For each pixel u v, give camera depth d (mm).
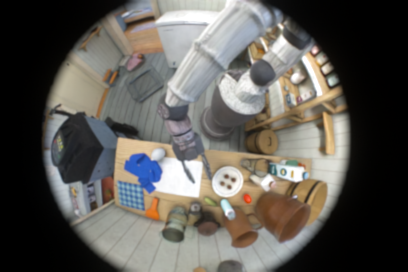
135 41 1618
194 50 110
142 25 1758
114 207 427
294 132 726
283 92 622
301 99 541
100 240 167
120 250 174
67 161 311
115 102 1384
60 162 265
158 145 496
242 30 74
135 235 289
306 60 304
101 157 531
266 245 252
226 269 156
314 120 494
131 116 1348
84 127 474
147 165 479
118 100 1387
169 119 206
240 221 323
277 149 954
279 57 211
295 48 150
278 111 973
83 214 661
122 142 498
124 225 324
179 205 457
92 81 1061
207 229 338
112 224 293
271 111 1109
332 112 297
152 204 441
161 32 755
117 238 227
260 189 466
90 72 890
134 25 1805
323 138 404
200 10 657
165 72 1446
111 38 933
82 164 393
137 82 1427
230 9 57
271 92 1093
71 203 643
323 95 257
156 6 568
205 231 336
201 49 101
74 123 420
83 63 685
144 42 1593
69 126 376
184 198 462
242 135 1313
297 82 585
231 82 525
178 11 654
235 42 89
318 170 413
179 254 243
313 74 289
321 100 278
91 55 759
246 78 400
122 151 491
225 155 491
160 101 189
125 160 485
